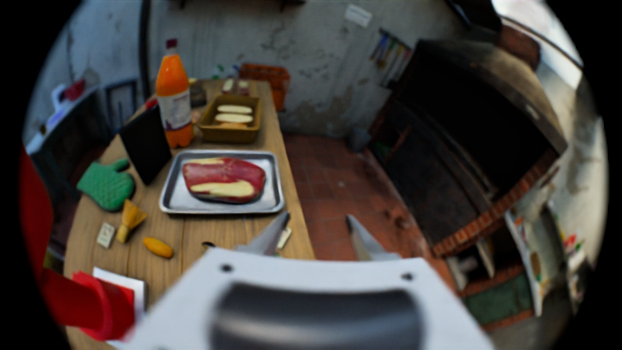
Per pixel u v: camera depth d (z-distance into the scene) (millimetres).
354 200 1579
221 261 68
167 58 232
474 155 1422
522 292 421
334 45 1249
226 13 752
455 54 913
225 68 1156
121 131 189
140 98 945
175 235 279
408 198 1756
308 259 353
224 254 73
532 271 410
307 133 2075
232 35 935
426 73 1521
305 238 387
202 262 63
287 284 60
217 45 957
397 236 1439
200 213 336
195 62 991
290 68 1357
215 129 447
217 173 377
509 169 989
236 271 63
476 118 1318
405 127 1726
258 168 441
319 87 1604
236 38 970
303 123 1936
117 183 247
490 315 645
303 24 1025
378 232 1407
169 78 263
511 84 524
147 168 299
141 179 294
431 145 1428
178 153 384
